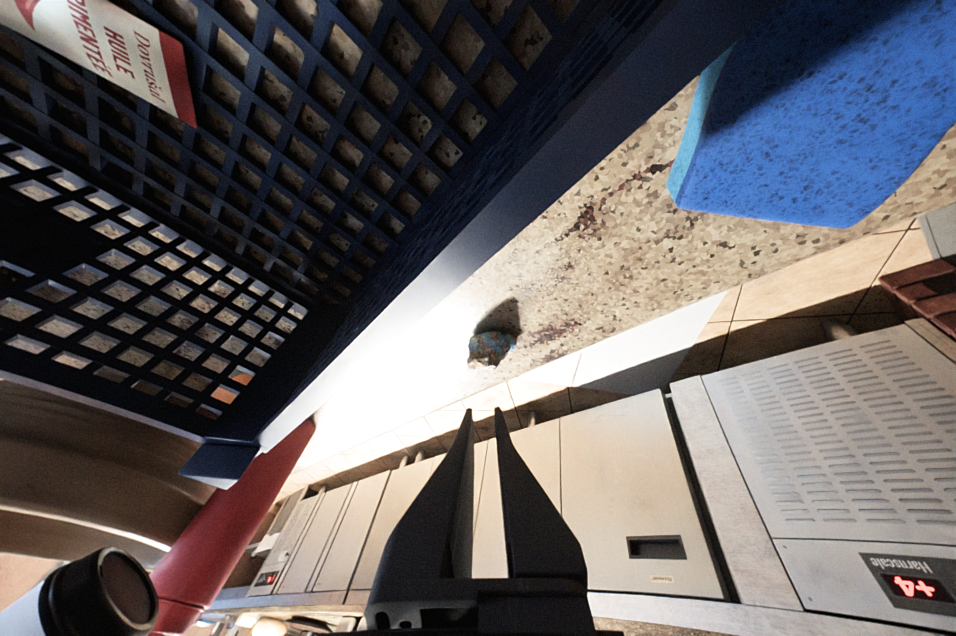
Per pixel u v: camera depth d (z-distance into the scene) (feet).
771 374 3.677
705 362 4.754
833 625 2.594
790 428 3.313
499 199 0.233
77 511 0.920
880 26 0.361
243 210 0.715
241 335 0.737
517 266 0.703
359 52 0.508
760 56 0.380
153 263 0.706
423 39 0.470
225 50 0.542
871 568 2.617
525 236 0.654
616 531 3.757
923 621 2.419
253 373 0.720
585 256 0.661
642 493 3.801
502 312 0.796
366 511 7.518
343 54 0.514
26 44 0.581
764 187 0.457
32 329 0.572
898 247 3.428
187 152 0.644
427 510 0.393
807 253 0.595
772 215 0.478
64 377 0.559
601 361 5.051
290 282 0.825
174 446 1.149
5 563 9.463
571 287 0.715
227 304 0.750
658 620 3.155
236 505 1.090
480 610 0.306
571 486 4.424
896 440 2.891
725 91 0.401
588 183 0.571
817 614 2.655
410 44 0.491
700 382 4.115
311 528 8.873
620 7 0.340
